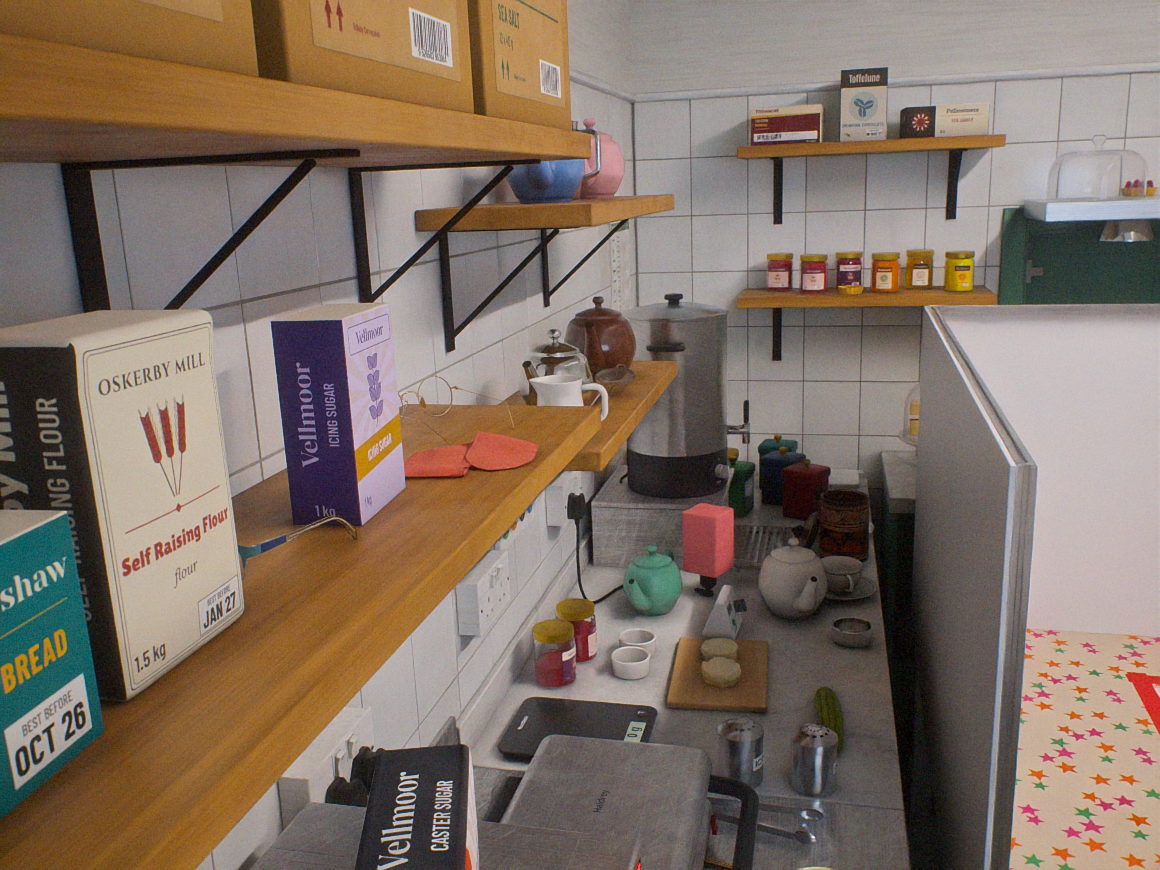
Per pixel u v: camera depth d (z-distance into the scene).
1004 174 2.574
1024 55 2.499
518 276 1.775
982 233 2.620
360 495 0.822
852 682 1.695
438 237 1.142
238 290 0.936
